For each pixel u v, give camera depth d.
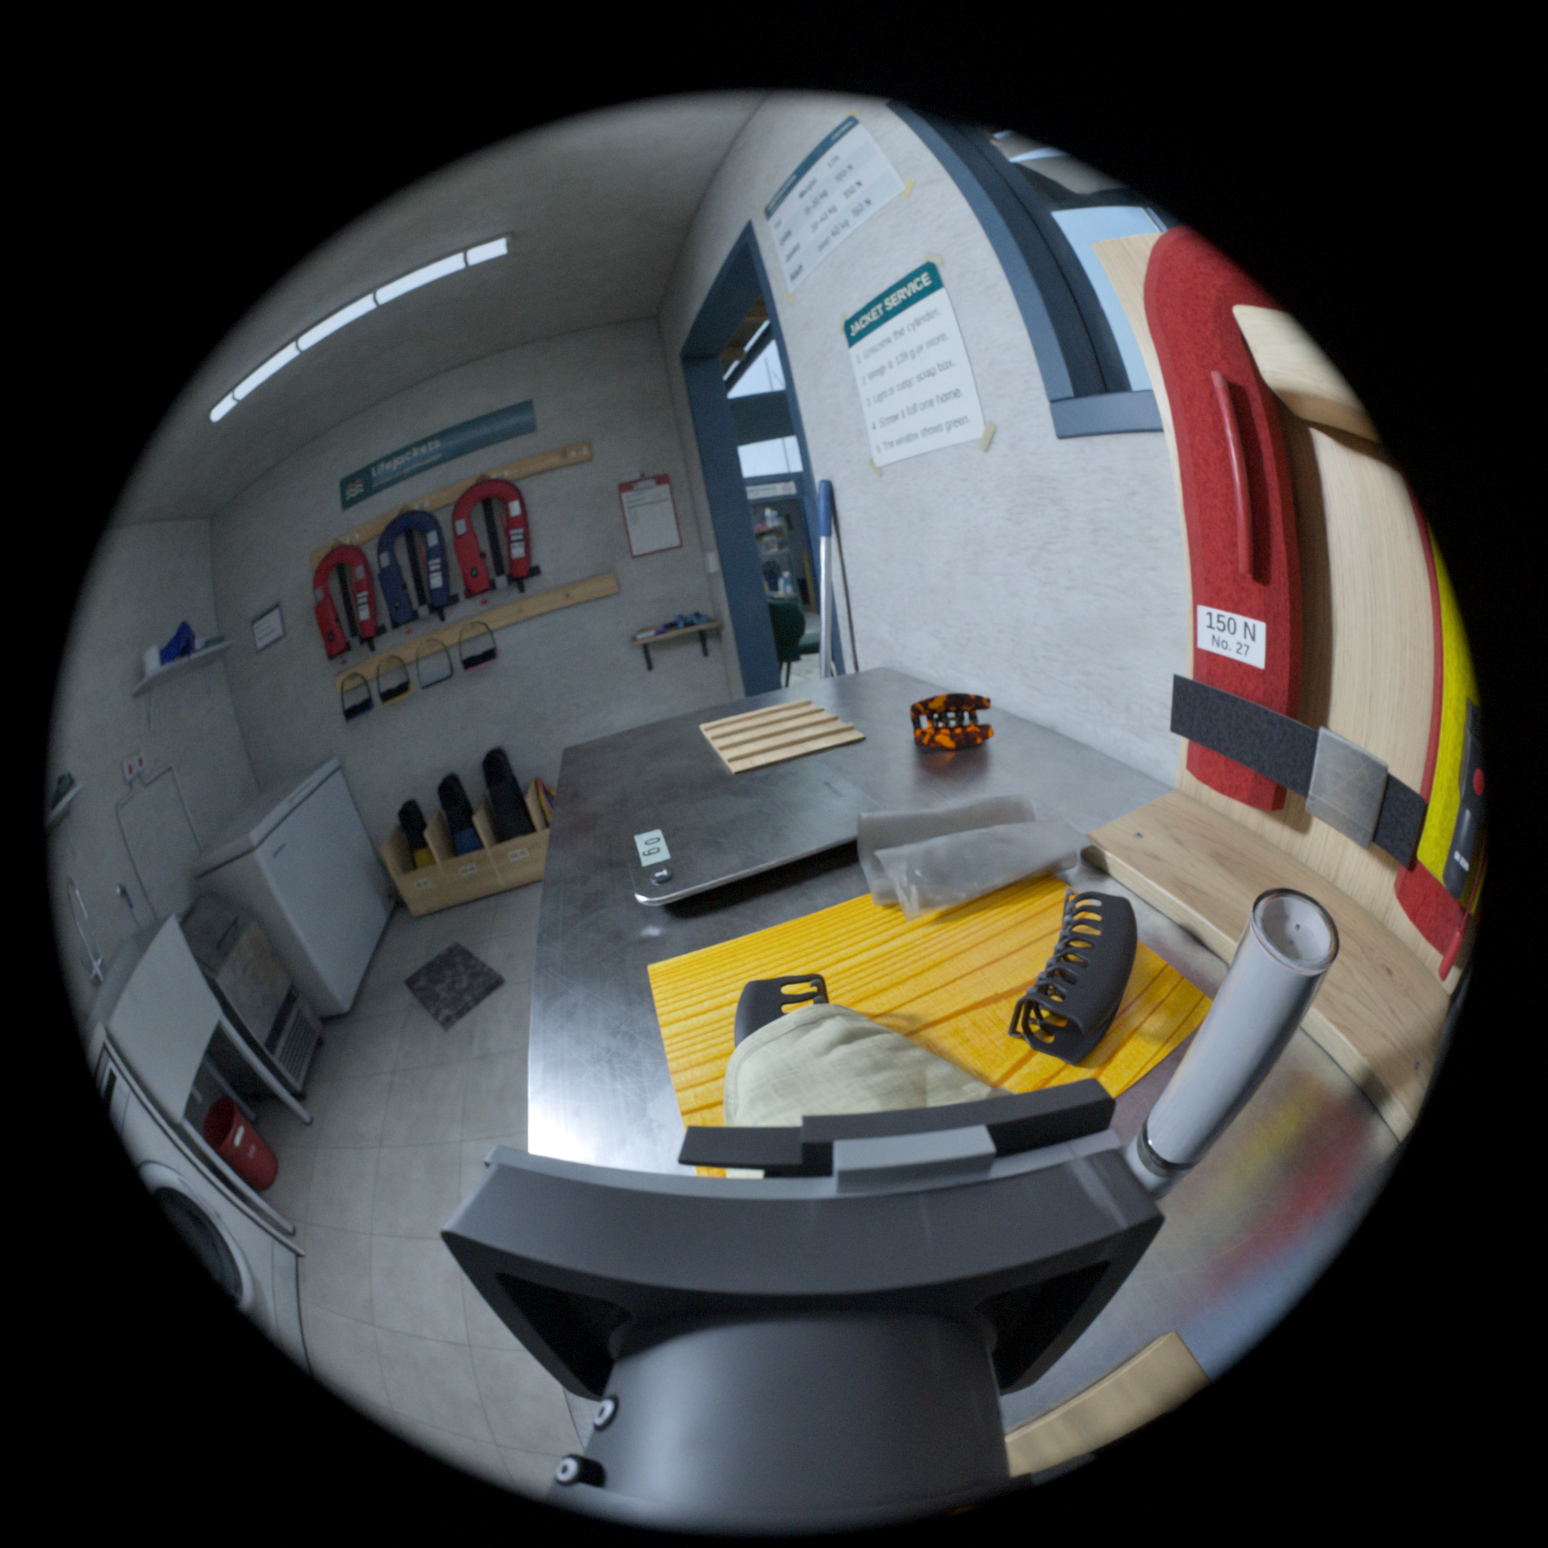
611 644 2.270
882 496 0.786
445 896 2.203
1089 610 0.479
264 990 1.159
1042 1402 0.069
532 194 0.450
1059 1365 0.085
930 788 0.524
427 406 1.514
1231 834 0.318
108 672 0.554
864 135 0.194
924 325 0.476
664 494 2.060
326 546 1.600
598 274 1.121
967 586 0.675
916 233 0.352
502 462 1.779
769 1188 0.064
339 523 1.596
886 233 0.394
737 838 0.465
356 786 2.104
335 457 1.429
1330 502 0.128
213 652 1.332
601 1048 0.298
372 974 1.838
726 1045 0.287
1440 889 0.075
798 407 0.914
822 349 0.730
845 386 0.729
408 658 1.971
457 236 0.512
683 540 2.175
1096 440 0.360
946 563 0.700
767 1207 0.059
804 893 0.409
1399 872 0.130
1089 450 0.375
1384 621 0.122
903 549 0.793
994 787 0.502
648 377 1.794
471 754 2.255
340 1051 1.411
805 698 0.878
